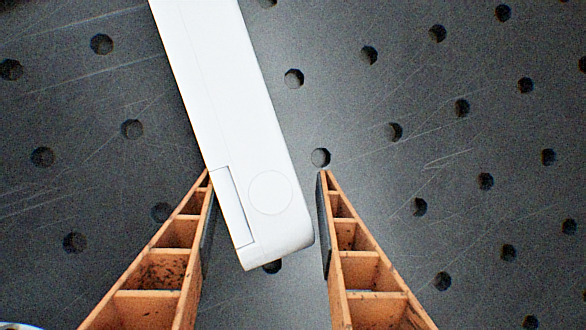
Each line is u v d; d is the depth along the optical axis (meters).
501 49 0.260
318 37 0.240
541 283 0.263
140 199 0.223
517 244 0.261
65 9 0.218
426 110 0.251
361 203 0.244
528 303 0.262
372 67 0.246
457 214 0.254
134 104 0.223
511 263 0.260
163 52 0.226
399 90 0.248
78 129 0.218
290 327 0.236
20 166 0.214
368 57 0.258
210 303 0.229
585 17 0.270
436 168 0.252
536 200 0.263
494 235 0.258
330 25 0.241
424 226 0.250
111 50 0.233
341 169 0.242
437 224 0.252
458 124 0.254
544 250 0.264
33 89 0.215
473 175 0.256
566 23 0.268
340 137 0.242
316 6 0.240
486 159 0.257
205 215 0.127
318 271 0.239
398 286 0.109
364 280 0.123
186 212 0.133
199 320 0.228
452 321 0.253
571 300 0.267
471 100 0.256
